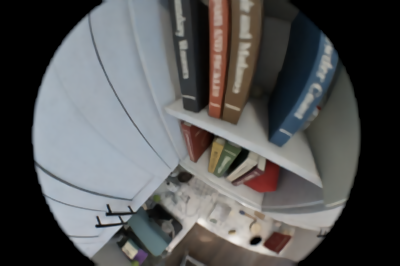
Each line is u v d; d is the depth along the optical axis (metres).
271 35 0.106
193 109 0.165
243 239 0.391
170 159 0.368
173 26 0.063
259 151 0.112
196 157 0.375
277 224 0.368
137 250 0.275
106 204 0.140
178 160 0.436
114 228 0.166
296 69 0.054
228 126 0.138
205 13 0.053
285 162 0.088
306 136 0.107
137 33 0.067
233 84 0.095
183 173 0.838
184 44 0.080
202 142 0.354
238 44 0.058
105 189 0.143
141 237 0.262
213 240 0.814
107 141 0.131
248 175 0.202
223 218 0.548
